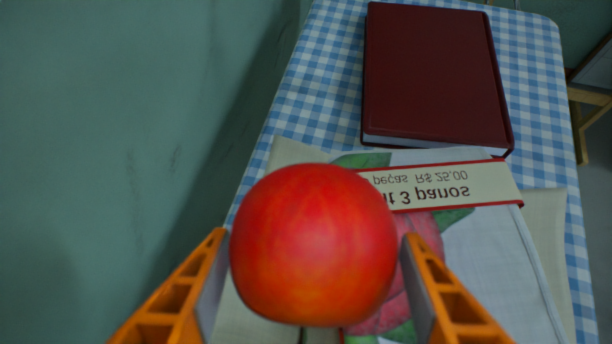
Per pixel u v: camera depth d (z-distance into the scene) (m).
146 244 0.347
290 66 0.433
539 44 0.460
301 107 0.401
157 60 0.292
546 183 0.361
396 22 0.438
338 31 0.464
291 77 0.423
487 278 0.265
